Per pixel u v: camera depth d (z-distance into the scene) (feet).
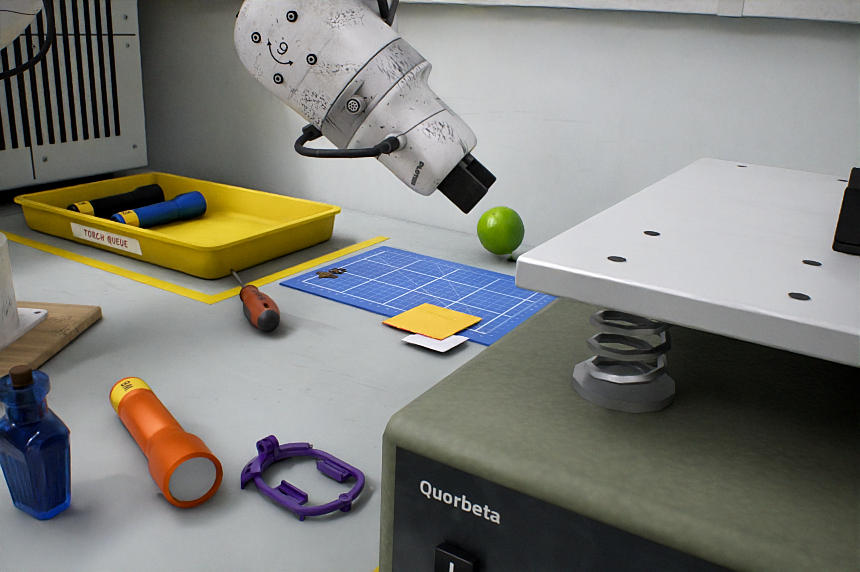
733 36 2.472
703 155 2.629
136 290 2.308
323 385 1.767
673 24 2.563
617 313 0.946
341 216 3.308
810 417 0.883
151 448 1.344
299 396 1.709
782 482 0.747
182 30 3.811
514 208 3.083
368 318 2.182
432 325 2.114
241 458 1.455
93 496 1.311
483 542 0.803
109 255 2.629
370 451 1.503
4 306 1.772
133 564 1.152
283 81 1.420
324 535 1.248
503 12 2.878
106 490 1.330
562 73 2.821
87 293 2.263
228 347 1.943
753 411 0.892
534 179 3.000
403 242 2.960
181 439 1.311
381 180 3.400
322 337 2.035
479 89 3.021
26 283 2.319
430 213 3.307
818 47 2.346
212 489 1.313
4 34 1.816
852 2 2.194
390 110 1.386
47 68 3.191
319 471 1.427
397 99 1.386
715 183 1.335
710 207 1.137
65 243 2.741
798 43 2.374
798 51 2.380
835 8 2.223
